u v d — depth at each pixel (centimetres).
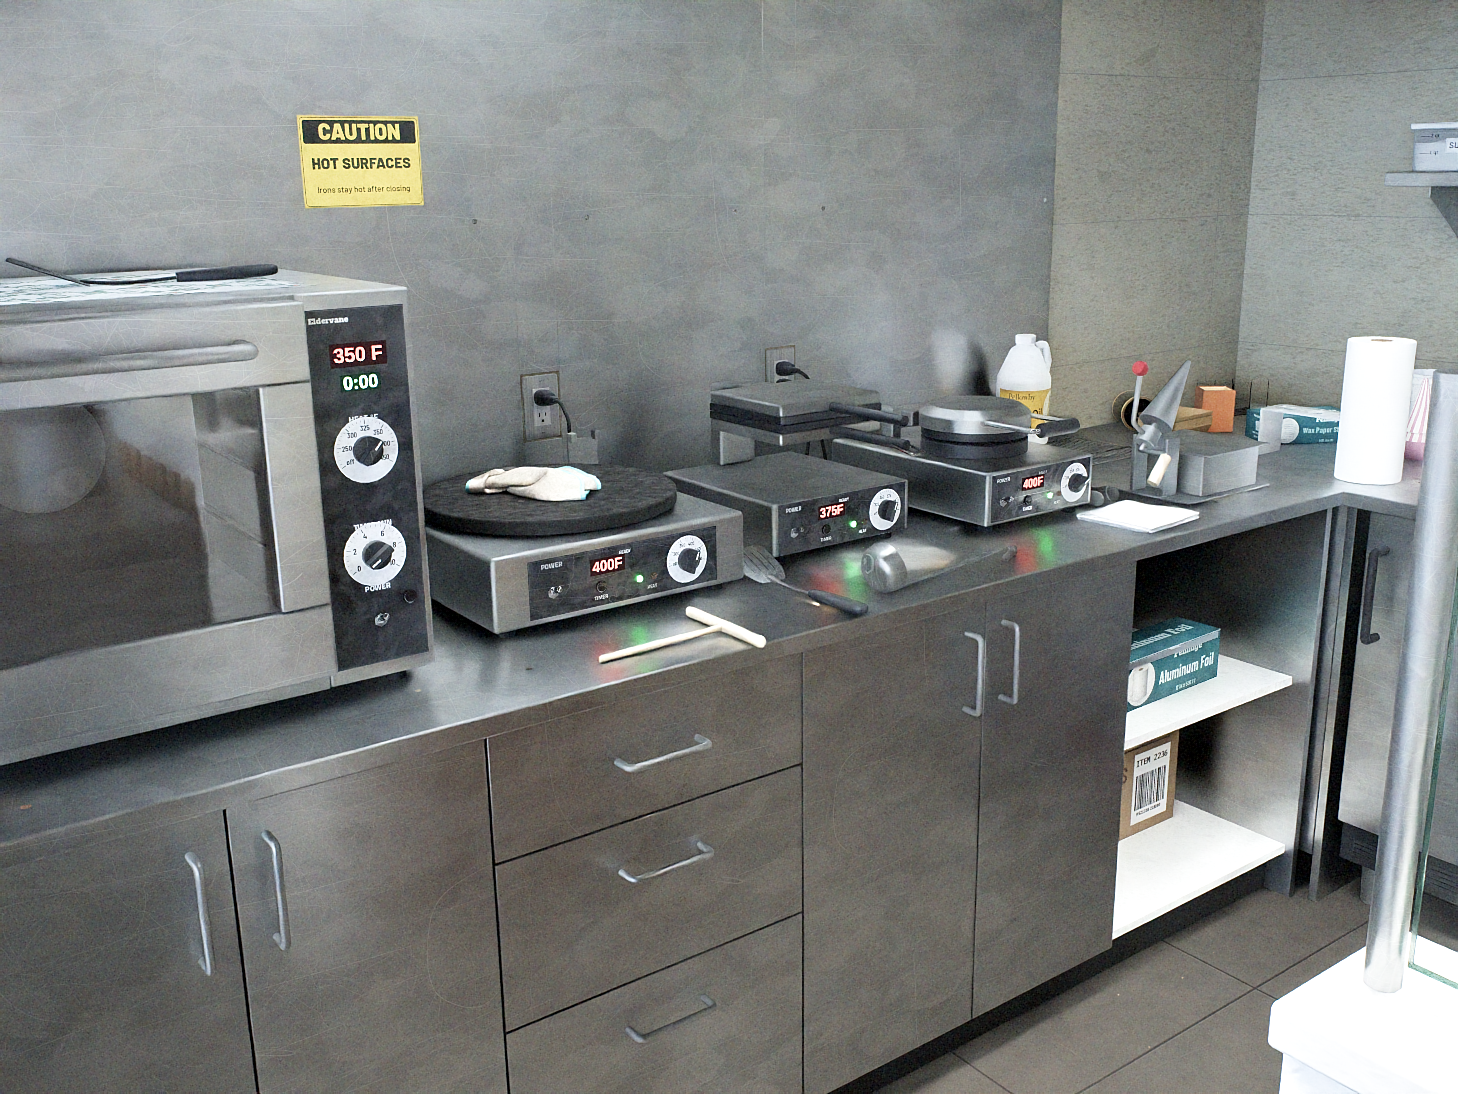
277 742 158.3
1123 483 276.8
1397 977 81.5
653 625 196.9
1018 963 242.4
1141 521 244.7
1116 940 270.0
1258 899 294.8
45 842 137.8
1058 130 313.3
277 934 156.9
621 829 183.9
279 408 154.2
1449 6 312.7
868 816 212.0
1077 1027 252.1
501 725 166.6
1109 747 245.6
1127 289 338.8
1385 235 333.2
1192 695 276.2
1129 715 266.7
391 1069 170.1
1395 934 80.8
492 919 174.5
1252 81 351.5
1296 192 349.9
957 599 210.4
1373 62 328.7
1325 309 348.8
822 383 244.3
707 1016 200.2
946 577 217.6
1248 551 289.2
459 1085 176.7
